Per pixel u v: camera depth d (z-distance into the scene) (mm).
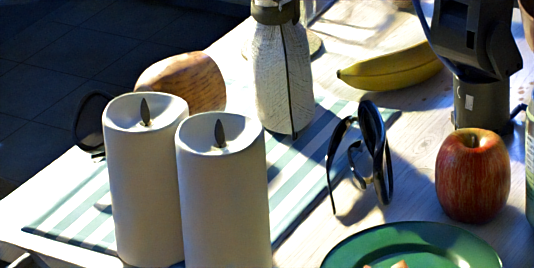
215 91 1656
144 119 1444
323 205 1538
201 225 1389
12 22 4109
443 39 1586
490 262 1396
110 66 3811
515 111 1657
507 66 1588
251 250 1402
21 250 1517
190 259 1417
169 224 1443
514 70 1599
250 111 1726
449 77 1765
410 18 1918
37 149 3458
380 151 1494
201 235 1394
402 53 1737
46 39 3990
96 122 1606
